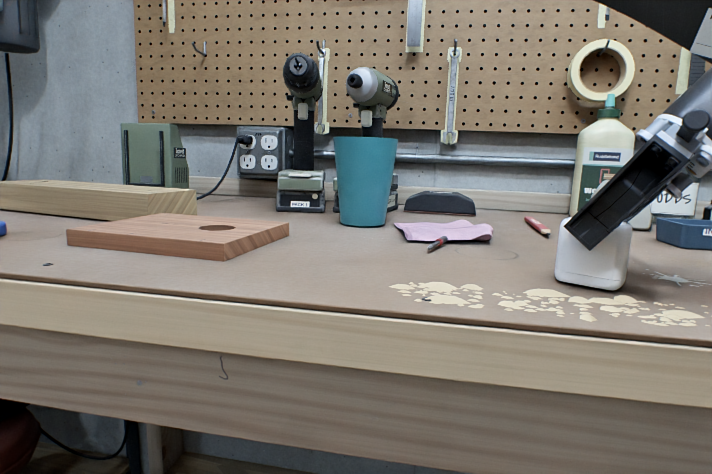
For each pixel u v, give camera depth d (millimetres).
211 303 298
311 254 425
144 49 943
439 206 764
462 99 846
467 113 849
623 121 803
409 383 319
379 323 278
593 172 751
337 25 864
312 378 332
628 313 286
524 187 876
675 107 313
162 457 1032
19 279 325
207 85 932
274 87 907
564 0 787
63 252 395
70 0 980
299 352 292
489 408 312
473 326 269
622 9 92
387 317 279
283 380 337
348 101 885
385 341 280
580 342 258
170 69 940
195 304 300
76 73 1007
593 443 302
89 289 314
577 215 322
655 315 284
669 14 86
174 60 935
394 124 877
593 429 301
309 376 333
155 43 937
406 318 276
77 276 323
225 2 896
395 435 328
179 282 319
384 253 441
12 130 1000
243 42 903
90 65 998
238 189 960
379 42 856
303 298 294
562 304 300
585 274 337
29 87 1035
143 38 940
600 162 746
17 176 1083
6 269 334
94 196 567
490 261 423
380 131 759
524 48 812
